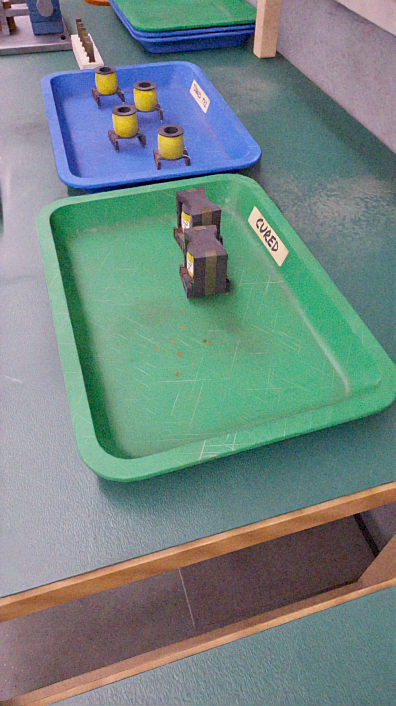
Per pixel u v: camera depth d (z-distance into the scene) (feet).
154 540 0.993
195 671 0.847
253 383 1.248
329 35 2.401
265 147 2.080
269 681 0.839
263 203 1.623
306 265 1.415
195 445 1.025
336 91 2.443
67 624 3.098
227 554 2.783
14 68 2.621
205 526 1.013
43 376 1.264
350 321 1.269
